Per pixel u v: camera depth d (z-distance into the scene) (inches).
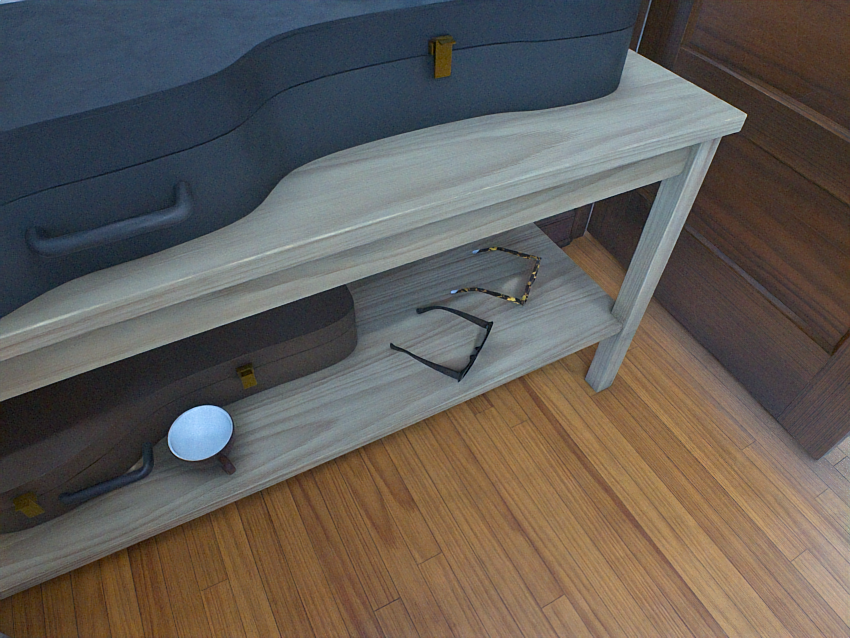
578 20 26.44
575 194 29.28
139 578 37.15
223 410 33.64
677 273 52.82
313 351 37.12
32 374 20.62
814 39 35.09
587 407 47.86
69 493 30.30
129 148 17.85
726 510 41.66
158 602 36.16
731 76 41.15
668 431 46.38
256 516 40.52
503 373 39.13
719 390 49.40
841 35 33.45
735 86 41.11
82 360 21.34
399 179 24.56
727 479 43.44
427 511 41.21
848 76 33.90
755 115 40.37
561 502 41.93
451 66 25.97
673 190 33.86
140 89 17.38
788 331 43.38
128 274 20.04
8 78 17.99
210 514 40.48
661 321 55.01
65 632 34.55
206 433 34.66
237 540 39.26
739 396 49.00
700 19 42.48
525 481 43.04
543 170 25.42
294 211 22.80
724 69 41.55
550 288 45.09
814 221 39.16
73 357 21.05
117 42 20.05
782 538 40.17
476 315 42.84
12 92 17.26
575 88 29.31
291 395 37.38
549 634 35.63
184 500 32.11
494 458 44.33
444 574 38.13
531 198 27.80
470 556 39.02
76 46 19.82
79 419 30.84
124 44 19.92
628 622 36.18
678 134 28.36
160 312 21.67
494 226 27.89
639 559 39.07
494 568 38.49
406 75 25.20
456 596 37.15
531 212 28.54
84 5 22.93
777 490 42.83
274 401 37.01
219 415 34.16
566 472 43.64
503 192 25.01
